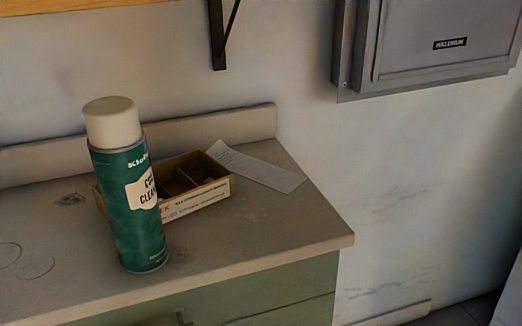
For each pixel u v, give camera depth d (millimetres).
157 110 877
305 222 736
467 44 890
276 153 918
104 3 515
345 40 836
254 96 930
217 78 882
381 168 1168
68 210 774
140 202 579
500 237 1540
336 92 993
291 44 895
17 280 641
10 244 704
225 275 664
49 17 728
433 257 1471
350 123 1053
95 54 782
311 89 967
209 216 753
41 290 625
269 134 960
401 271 1454
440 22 841
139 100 854
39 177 841
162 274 646
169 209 724
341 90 894
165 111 883
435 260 1484
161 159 907
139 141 543
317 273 767
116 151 528
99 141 524
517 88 1174
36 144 809
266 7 837
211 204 775
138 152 546
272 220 742
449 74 916
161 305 684
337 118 1033
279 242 698
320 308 826
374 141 1109
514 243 1592
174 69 843
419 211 1317
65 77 787
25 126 809
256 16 840
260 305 763
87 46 771
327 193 1152
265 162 888
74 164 850
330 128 1042
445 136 1182
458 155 1240
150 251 628
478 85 1122
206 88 886
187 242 701
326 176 1119
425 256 1453
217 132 915
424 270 1495
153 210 604
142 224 598
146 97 855
